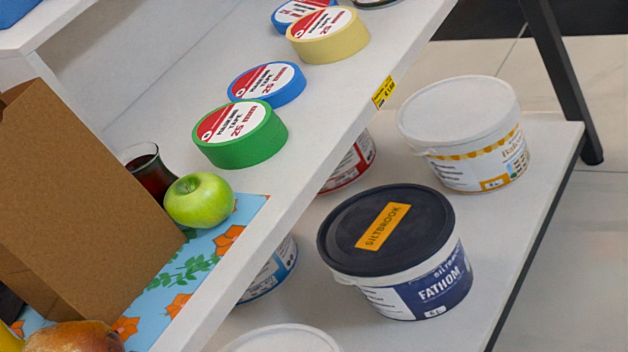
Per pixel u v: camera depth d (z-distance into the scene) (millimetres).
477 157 1672
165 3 1379
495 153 1677
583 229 1771
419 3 1297
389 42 1221
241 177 1046
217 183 950
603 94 2148
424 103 1772
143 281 914
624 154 1929
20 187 809
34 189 819
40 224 824
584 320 1567
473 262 1589
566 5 2589
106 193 881
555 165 1750
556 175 1723
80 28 1241
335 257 1455
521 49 2457
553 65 1765
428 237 1421
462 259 1493
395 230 1461
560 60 1748
